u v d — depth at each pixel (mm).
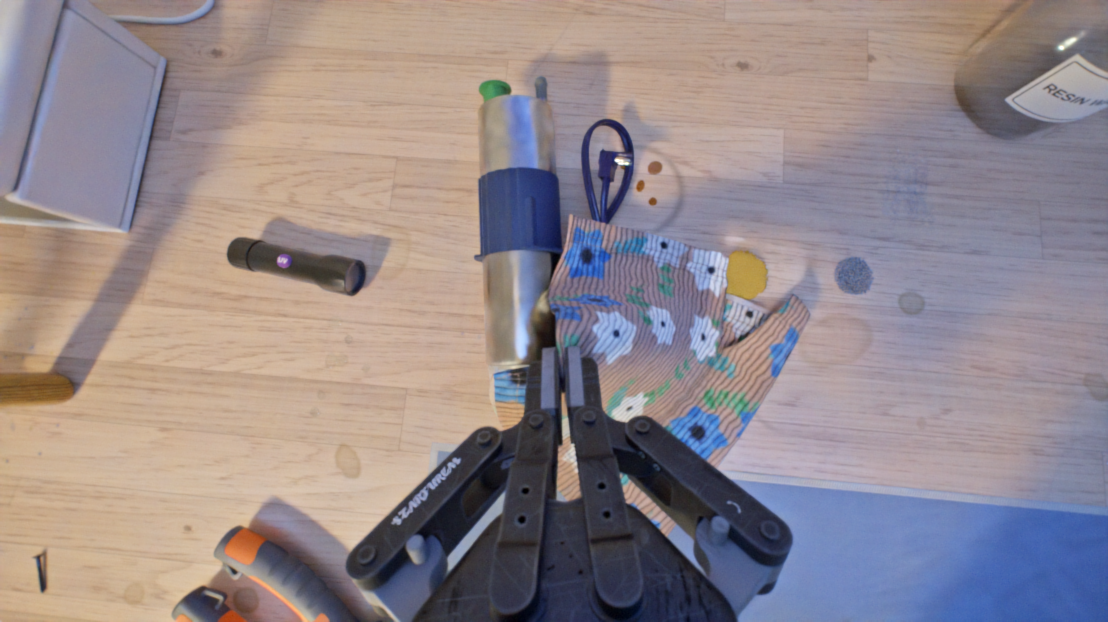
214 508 304
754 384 290
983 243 313
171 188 338
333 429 309
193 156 341
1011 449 294
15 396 284
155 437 312
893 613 282
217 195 336
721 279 307
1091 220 313
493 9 350
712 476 139
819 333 308
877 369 304
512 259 266
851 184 322
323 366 315
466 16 350
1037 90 281
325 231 329
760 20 342
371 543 130
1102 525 286
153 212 335
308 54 350
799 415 301
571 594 116
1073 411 296
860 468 295
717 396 292
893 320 308
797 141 328
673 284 300
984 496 290
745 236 319
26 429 316
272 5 357
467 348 314
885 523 290
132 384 318
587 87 339
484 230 277
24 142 267
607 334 220
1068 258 310
